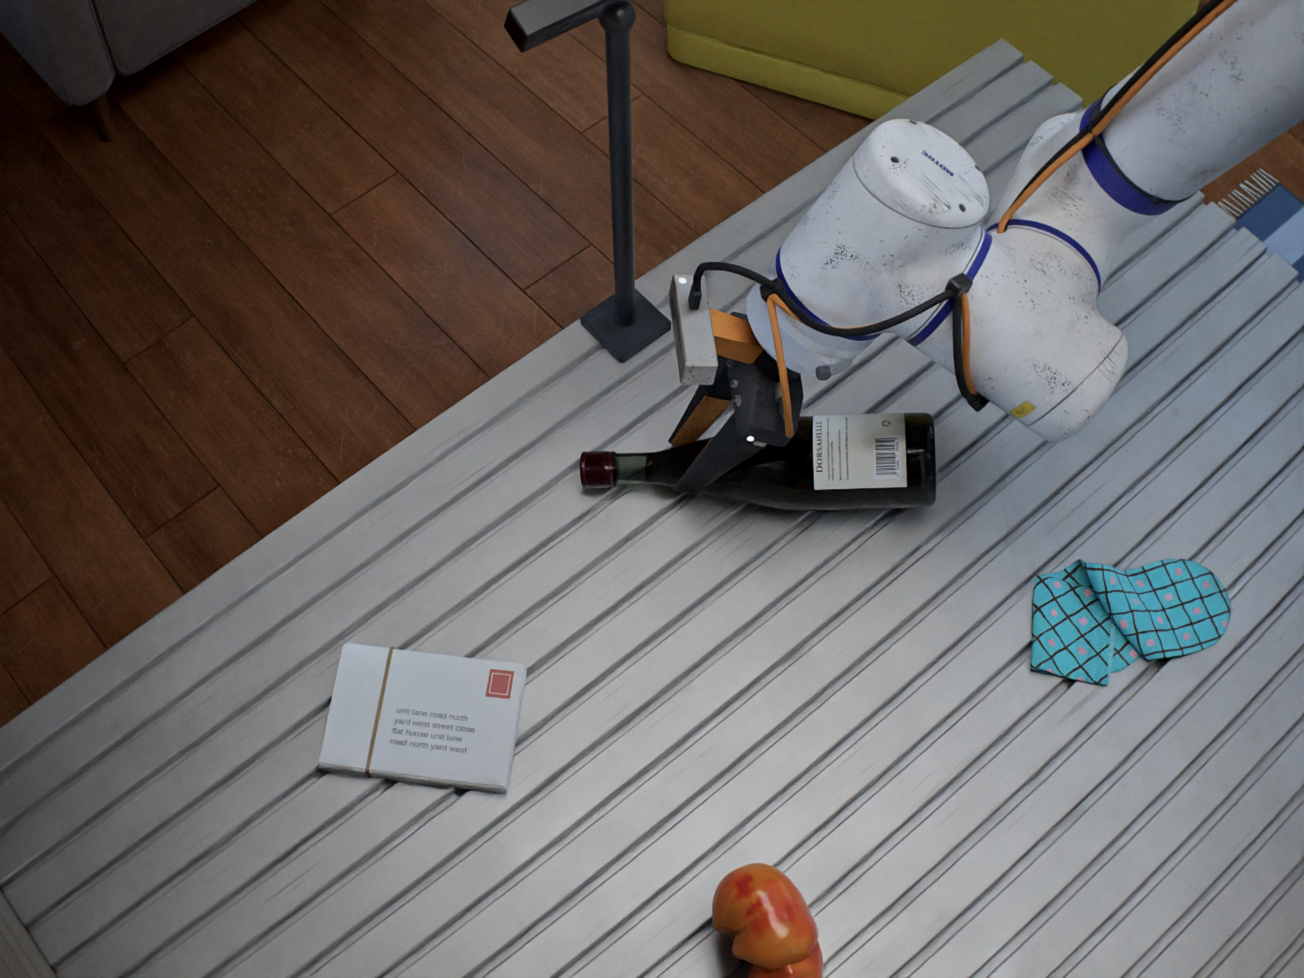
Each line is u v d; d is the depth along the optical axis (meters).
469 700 1.295
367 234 2.510
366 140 2.611
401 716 1.287
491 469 1.421
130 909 1.219
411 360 2.387
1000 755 1.284
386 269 2.474
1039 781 1.284
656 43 2.722
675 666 1.325
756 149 2.598
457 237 2.505
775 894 1.132
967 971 1.193
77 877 1.225
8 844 1.237
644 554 1.377
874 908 1.220
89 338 2.411
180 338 2.410
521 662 1.326
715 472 1.334
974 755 1.284
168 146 2.612
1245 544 1.381
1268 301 1.519
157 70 2.706
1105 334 1.149
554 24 1.101
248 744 1.287
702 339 1.213
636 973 1.194
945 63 2.453
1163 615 1.342
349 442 2.315
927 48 2.443
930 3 2.365
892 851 1.243
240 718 1.300
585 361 1.492
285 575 1.366
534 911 1.219
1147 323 1.502
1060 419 1.153
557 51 2.713
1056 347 1.133
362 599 1.355
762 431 1.253
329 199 2.547
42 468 2.293
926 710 1.304
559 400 1.456
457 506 1.401
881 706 1.308
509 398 1.457
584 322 1.487
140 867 1.231
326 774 1.275
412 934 1.208
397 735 1.279
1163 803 1.272
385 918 1.216
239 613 1.347
